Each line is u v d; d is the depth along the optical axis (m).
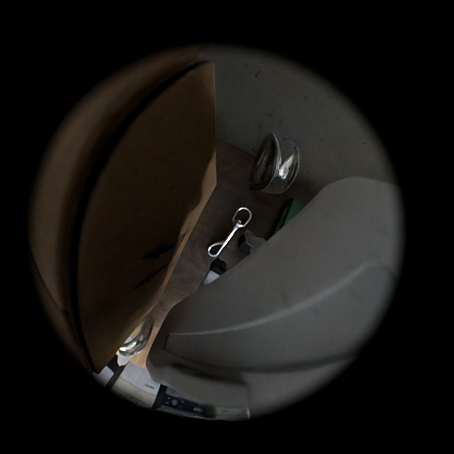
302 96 0.050
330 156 0.088
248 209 0.160
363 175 0.069
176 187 0.062
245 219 0.170
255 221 0.170
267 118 0.097
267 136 0.089
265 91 0.065
